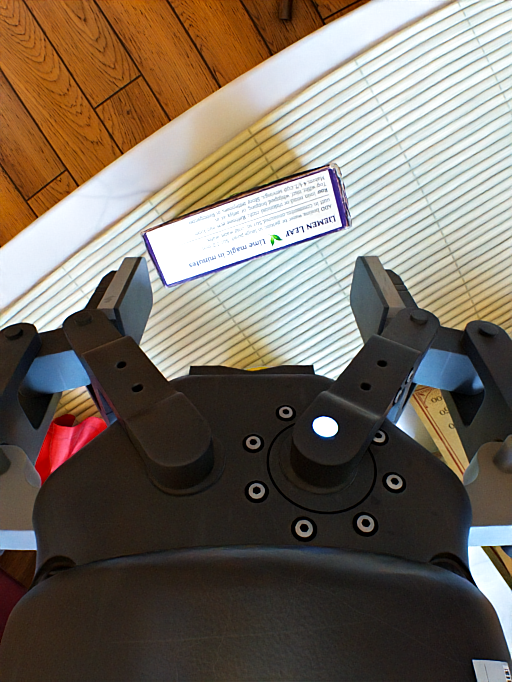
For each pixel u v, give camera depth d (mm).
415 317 107
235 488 70
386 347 92
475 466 82
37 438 102
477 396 113
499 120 210
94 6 759
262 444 77
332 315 254
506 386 89
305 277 244
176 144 217
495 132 212
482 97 205
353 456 66
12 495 75
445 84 203
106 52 798
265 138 214
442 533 63
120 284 126
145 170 222
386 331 105
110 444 77
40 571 60
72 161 885
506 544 75
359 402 78
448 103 207
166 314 252
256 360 265
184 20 779
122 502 68
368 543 62
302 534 63
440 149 217
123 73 817
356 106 208
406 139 215
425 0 188
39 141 865
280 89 207
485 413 94
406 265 242
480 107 207
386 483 71
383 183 224
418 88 204
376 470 73
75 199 227
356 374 85
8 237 947
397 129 212
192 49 803
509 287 248
